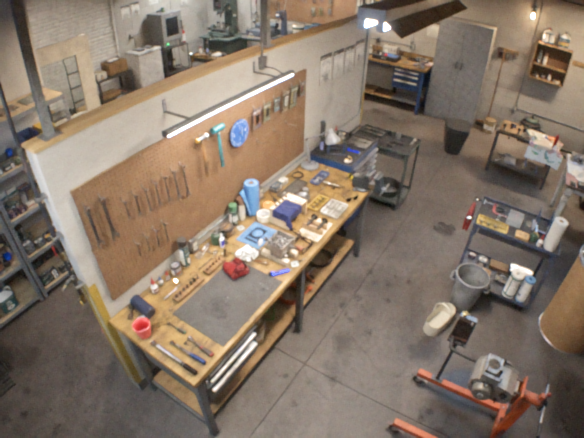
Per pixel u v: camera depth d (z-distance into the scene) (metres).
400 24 1.354
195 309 2.446
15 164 2.940
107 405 2.760
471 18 6.207
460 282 3.338
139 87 7.848
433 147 6.150
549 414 2.699
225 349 2.228
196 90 2.350
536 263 4.091
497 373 2.096
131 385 2.919
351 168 3.777
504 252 4.234
